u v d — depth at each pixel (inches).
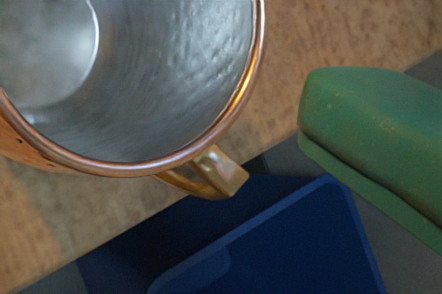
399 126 2.97
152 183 11.36
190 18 9.62
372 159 3.05
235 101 7.51
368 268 33.88
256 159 43.88
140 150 8.71
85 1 11.03
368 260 33.67
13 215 10.38
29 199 10.50
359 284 34.95
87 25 11.02
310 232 36.85
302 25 12.84
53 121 10.39
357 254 34.20
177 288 43.80
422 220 2.79
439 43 14.25
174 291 43.70
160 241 33.69
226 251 45.37
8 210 10.36
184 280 44.04
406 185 2.86
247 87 7.55
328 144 3.33
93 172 6.76
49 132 10.09
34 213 10.52
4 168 10.38
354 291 35.52
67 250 10.69
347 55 13.24
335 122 3.29
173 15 9.96
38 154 7.08
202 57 9.22
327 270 36.83
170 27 10.04
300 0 12.87
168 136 8.63
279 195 33.21
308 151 3.52
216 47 8.91
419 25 14.06
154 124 9.28
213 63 8.88
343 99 3.29
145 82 10.18
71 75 10.85
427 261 33.77
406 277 35.64
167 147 8.16
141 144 8.94
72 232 10.74
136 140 9.17
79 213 10.81
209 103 8.38
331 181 33.06
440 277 33.38
